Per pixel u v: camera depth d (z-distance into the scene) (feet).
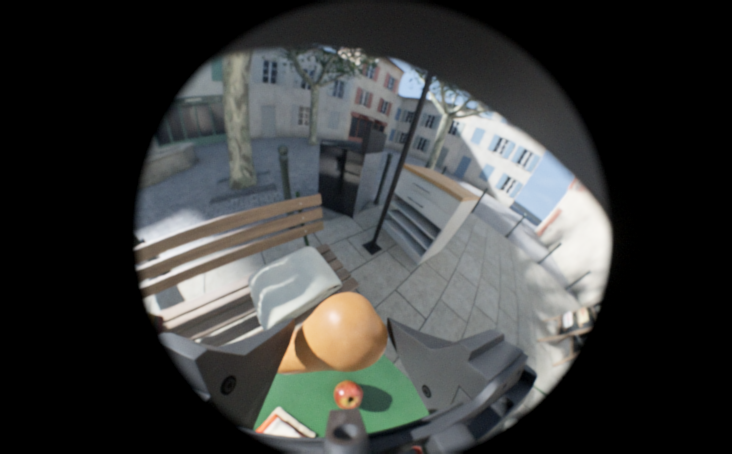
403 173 4.352
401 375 0.789
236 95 3.135
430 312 3.537
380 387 0.698
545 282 6.201
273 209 1.754
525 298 4.596
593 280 4.362
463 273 5.134
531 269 7.061
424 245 4.426
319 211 2.382
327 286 1.771
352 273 4.036
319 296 1.753
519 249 9.203
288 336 0.236
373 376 0.759
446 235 4.435
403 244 5.365
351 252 4.667
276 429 0.290
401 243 5.451
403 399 0.637
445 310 3.652
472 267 5.581
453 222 3.820
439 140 15.779
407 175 4.236
